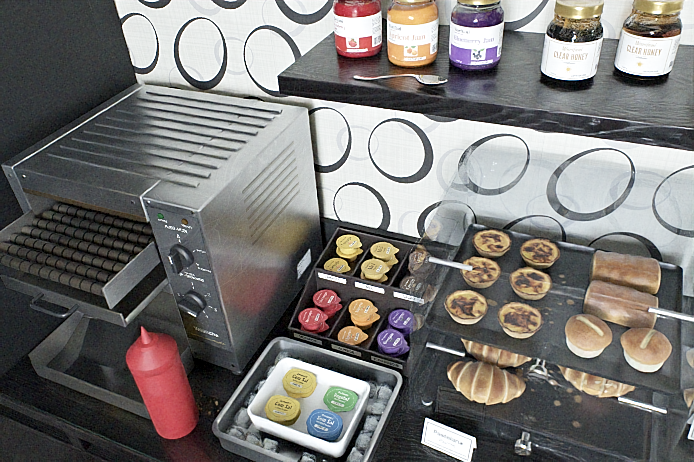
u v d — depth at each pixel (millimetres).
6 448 1717
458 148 1127
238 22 1165
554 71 780
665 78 784
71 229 1052
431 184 1200
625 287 951
